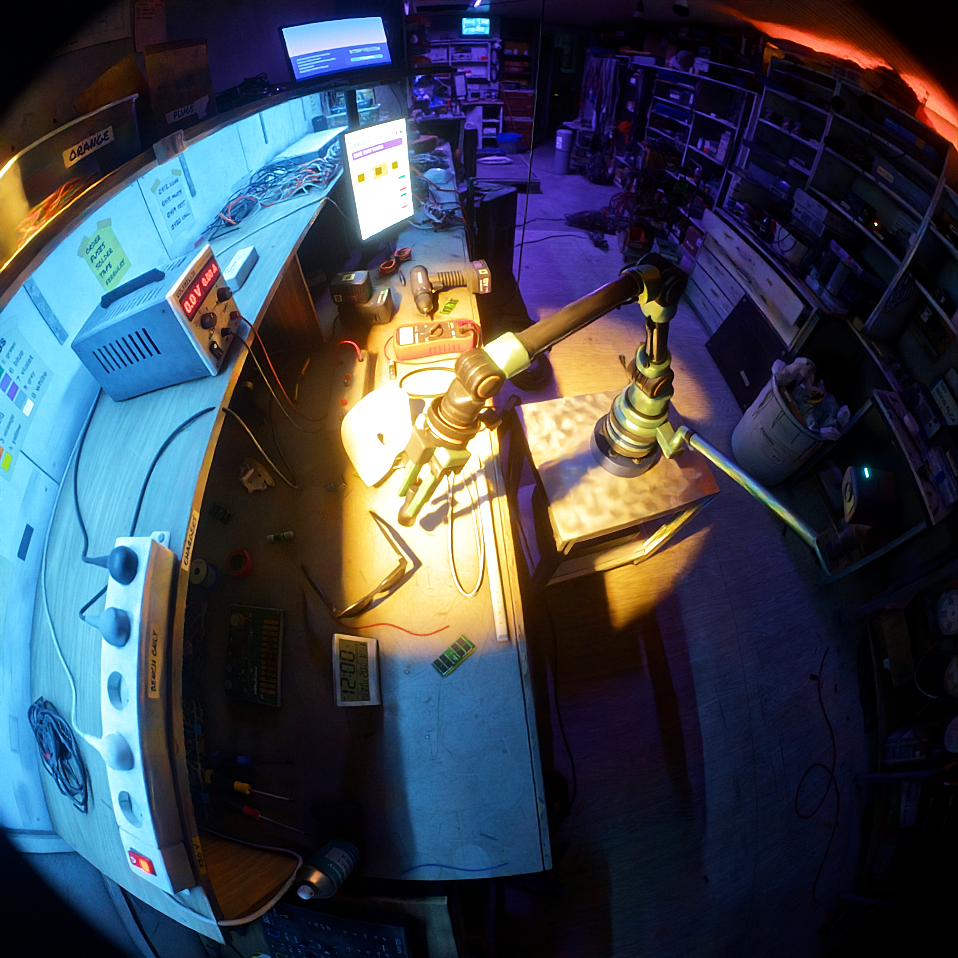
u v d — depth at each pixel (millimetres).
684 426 721
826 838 620
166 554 300
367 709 507
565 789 915
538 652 1277
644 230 2505
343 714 499
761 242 1504
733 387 1908
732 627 1284
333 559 630
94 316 329
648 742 1083
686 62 1569
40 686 193
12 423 236
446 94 3530
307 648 550
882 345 1152
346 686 469
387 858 372
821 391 1264
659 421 775
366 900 317
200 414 407
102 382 382
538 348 432
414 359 867
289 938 209
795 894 465
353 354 822
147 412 419
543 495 931
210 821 352
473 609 594
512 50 3138
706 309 2174
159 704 227
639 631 1304
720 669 1201
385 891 361
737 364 1863
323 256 1103
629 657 1255
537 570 1151
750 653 1219
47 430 320
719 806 895
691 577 1403
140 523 333
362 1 1024
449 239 1179
